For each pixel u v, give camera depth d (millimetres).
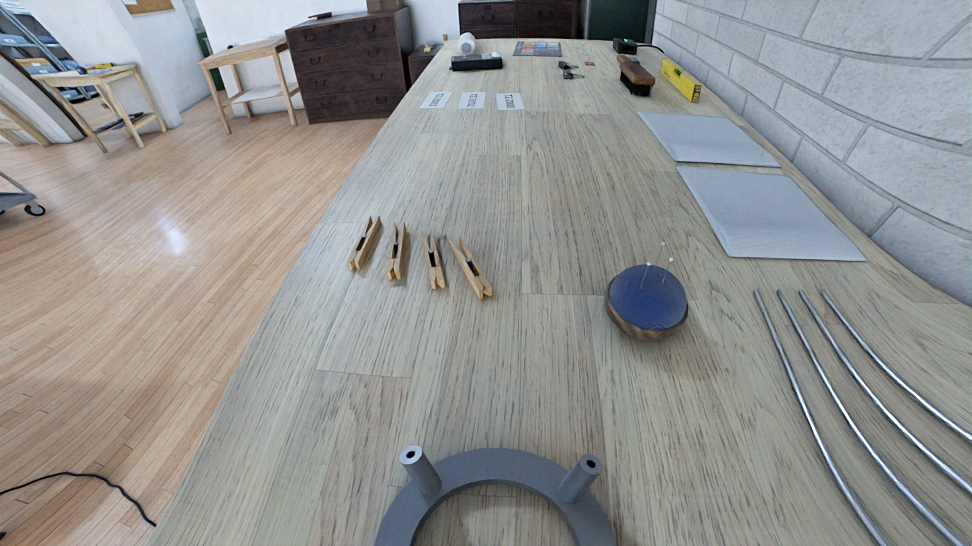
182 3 3945
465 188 503
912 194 369
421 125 672
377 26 2592
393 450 256
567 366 300
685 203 457
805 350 285
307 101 3036
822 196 464
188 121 3868
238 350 1418
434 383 296
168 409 1210
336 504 227
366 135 2871
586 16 2460
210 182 2551
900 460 215
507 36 2587
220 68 3267
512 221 444
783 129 589
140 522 925
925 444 218
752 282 351
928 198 356
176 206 2341
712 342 304
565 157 554
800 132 544
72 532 921
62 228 2285
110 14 2924
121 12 2966
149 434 1132
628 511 214
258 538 207
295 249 1878
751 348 295
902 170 379
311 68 2834
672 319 290
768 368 278
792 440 231
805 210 433
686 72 917
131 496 977
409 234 437
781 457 224
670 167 525
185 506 219
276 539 207
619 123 645
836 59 459
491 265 392
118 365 1358
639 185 491
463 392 289
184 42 4067
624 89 789
